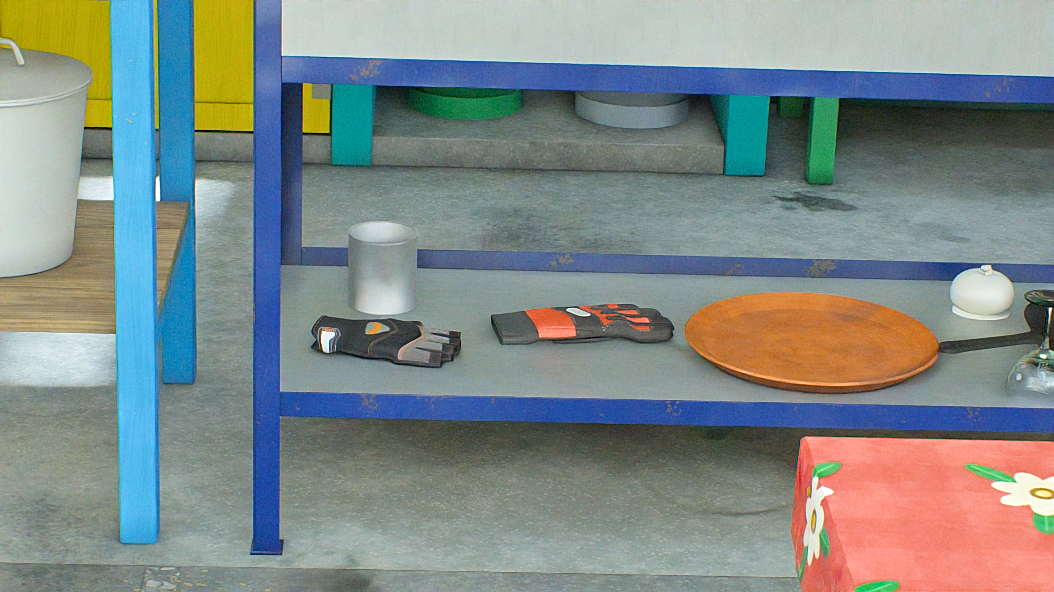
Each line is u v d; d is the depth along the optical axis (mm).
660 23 3279
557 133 5195
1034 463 2037
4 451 3797
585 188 5064
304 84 5081
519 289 3920
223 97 5093
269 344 3410
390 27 3270
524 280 3957
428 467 3800
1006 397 3588
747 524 3657
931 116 5626
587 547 3569
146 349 3428
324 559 3505
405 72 3289
